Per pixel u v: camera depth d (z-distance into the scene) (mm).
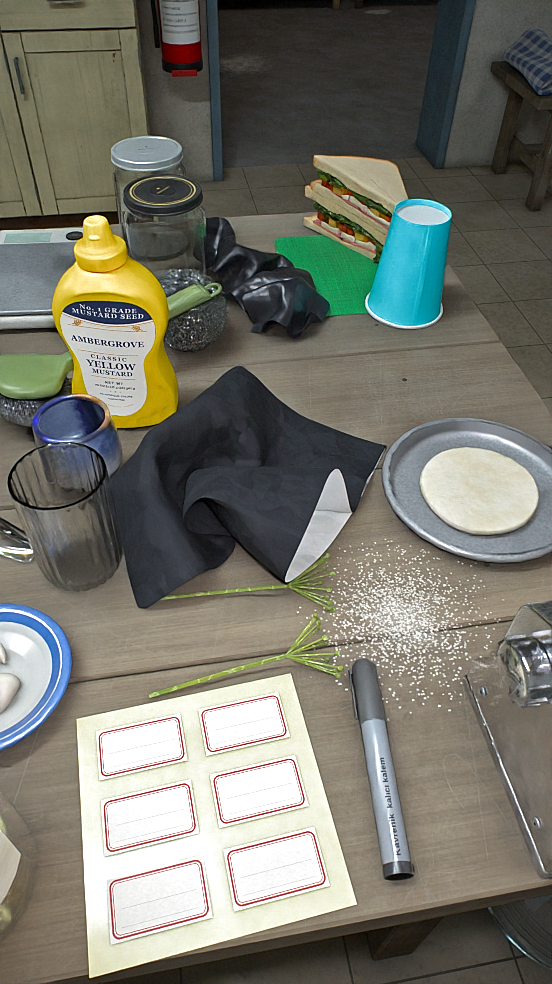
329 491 554
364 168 842
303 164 3062
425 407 672
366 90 3767
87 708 455
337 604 514
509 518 562
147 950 362
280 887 382
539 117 2967
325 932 381
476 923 1063
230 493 491
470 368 717
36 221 2540
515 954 1036
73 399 575
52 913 374
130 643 489
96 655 482
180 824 404
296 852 395
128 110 2276
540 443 615
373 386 694
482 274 2420
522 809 398
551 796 362
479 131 2968
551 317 2237
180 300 656
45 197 2427
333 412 665
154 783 421
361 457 618
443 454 613
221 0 5138
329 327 766
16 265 799
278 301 741
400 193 811
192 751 435
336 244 895
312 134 3310
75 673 472
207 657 482
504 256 2511
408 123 3429
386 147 3210
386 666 479
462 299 809
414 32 4596
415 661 482
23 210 2447
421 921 849
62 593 517
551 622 345
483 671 432
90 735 442
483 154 3045
